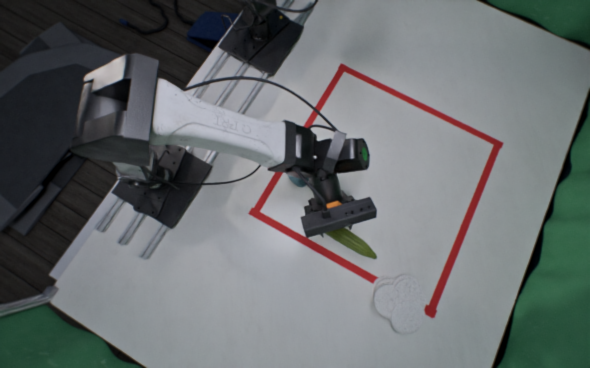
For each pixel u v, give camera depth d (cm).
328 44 74.2
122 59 23.6
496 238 63.1
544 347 50.7
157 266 60.8
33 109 132.2
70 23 159.4
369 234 63.0
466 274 61.3
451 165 67.0
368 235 62.9
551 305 52.8
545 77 72.8
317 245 62.3
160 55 155.4
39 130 129.8
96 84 25.2
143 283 60.0
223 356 57.0
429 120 69.6
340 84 71.5
